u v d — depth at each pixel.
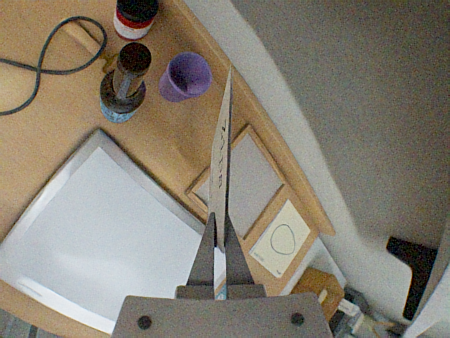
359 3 0.157
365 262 0.690
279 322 0.074
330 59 0.237
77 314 0.292
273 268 0.578
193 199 0.405
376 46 0.181
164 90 0.330
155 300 0.084
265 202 0.530
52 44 0.246
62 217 0.275
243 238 0.497
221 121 0.184
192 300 0.085
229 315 0.078
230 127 0.155
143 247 0.352
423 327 0.170
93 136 0.290
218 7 0.274
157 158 0.371
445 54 0.130
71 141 0.289
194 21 0.311
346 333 1.133
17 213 0.249
